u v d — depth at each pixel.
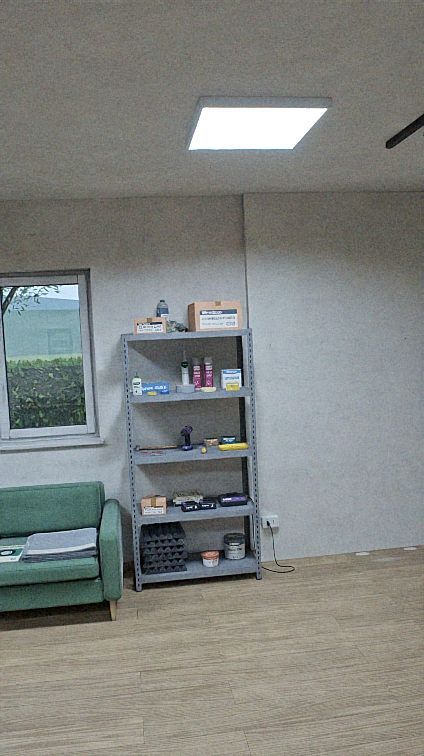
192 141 2.949
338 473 4.511
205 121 2.679
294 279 4.354
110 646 3.329
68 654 3.259
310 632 3.380
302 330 4.391
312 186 4.156
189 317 4.247
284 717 2.629
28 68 2.149
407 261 4.461
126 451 4.363
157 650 3.264
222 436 4.370
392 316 4.477
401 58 2.206
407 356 4.516
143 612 3.734
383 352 4.488
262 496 4.444
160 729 2.587
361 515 4.561
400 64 2.257
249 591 3.970
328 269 4.383
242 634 3.397
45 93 2.379
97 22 1.858
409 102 2.652
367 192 4.380
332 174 3.855
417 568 4.198
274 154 3.365
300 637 3.329
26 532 4.020
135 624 3.579
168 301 4.323
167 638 3.392
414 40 2.066
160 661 3.149
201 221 4.312
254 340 4.348
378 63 2.243
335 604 3.713
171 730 2.577
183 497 4.257
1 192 3.899
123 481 4.376
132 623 3.593
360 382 4.481
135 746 2.482
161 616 3.668
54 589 3.533
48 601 3.534
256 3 1.792
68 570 3.506
